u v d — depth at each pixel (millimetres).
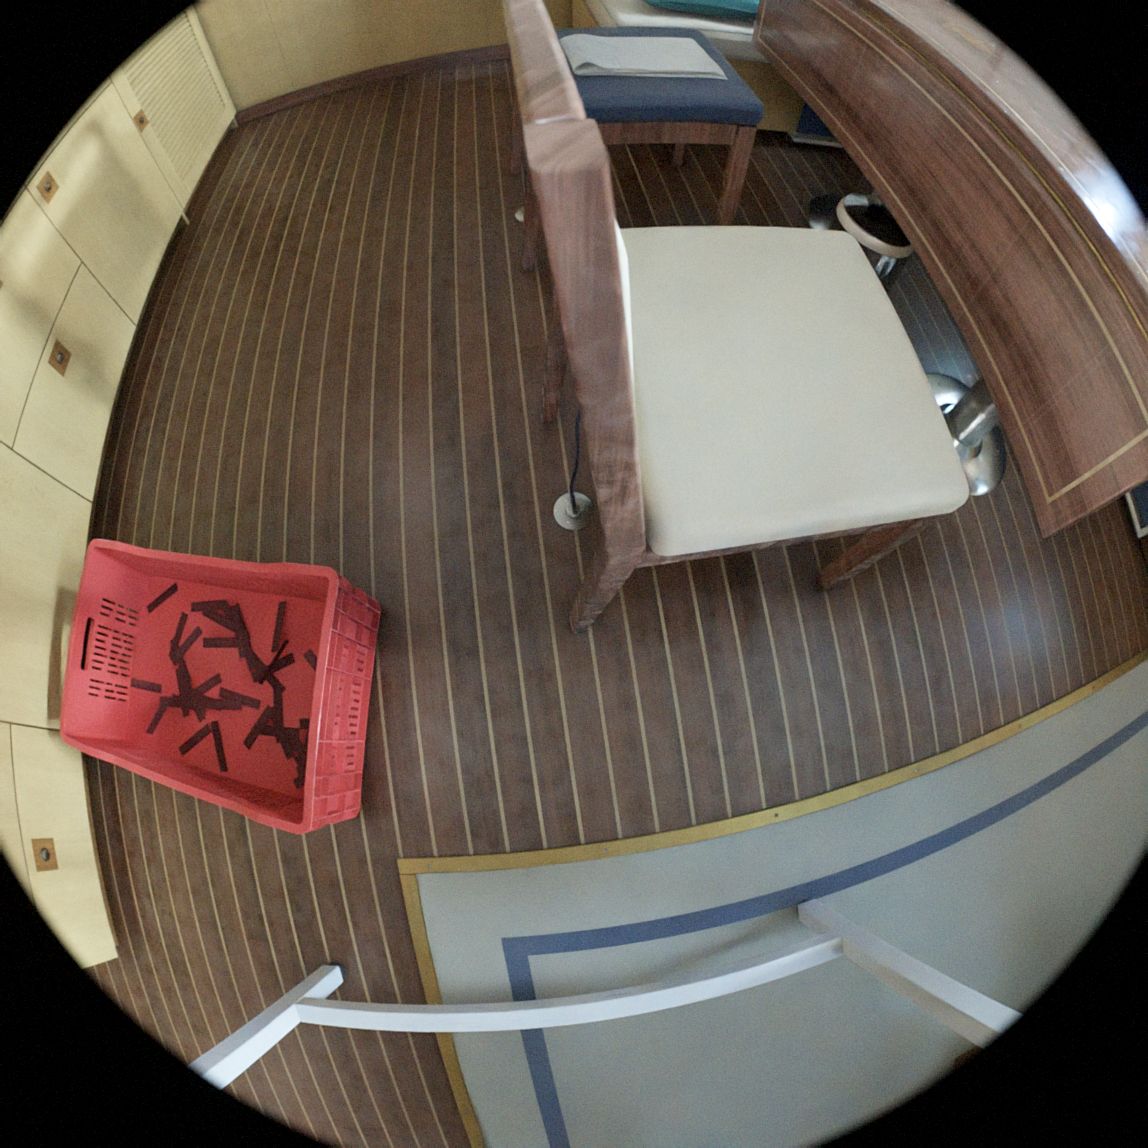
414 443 1112
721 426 599
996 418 961
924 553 1033
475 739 936
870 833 858
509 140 1449
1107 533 1043
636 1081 704
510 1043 738
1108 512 1062
